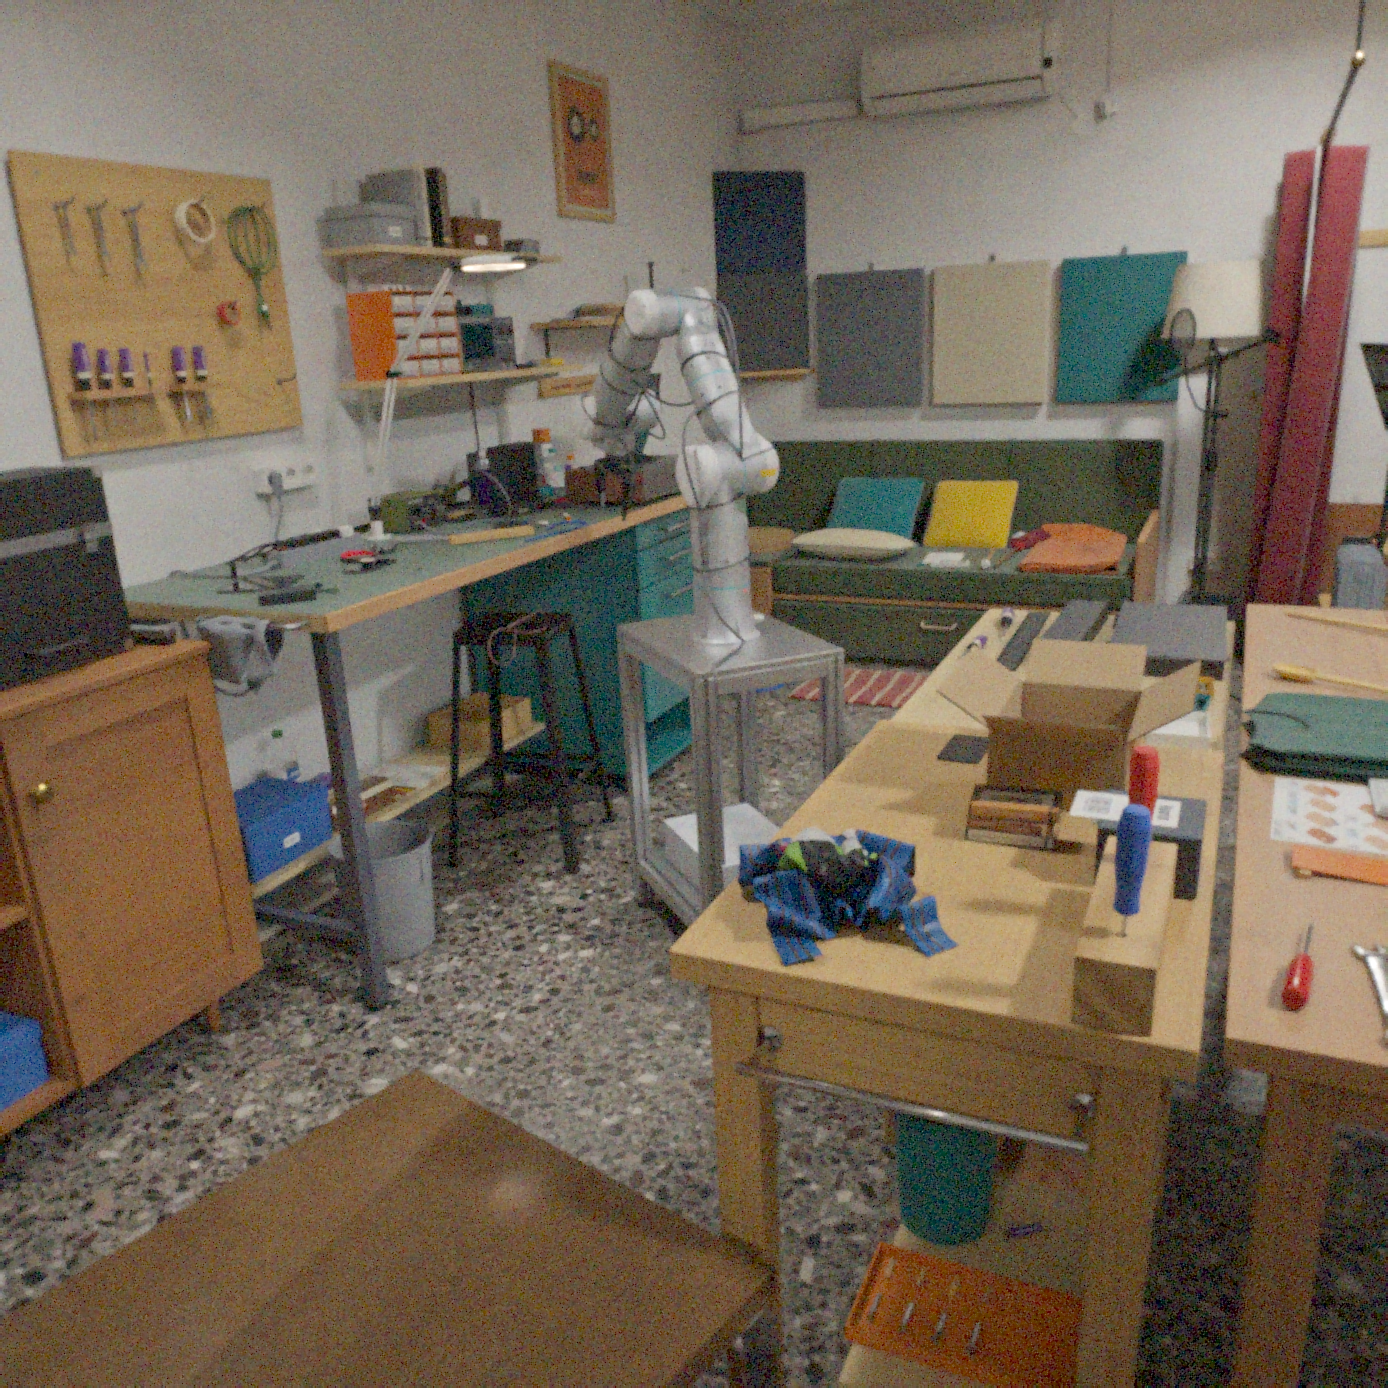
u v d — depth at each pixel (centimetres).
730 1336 117.3
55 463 246.3
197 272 271.6
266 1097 228.1
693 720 240.5
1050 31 463.2
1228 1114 209.4
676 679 246.5
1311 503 434.8
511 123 383.2
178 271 266.7
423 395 354.5
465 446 375.6
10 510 200.3
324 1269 125.1
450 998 259.8
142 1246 129.5
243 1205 135.2
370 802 308.8
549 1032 245.2
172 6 262.3
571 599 359.5
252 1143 214.9
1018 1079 115.9
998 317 514.8
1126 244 490.2
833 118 522.1
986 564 467.7
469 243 337.0
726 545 250.2
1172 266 480.4
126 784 217.2
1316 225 409.0
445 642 374.8
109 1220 197.0
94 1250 190.4
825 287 543.0
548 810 360.9
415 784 324.9
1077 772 151.3
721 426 252.1
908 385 539.9
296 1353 114.6
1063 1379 135.4
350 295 310.5
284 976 272.2
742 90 538.6
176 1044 247.1
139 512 266.4
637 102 457.3
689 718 404.6
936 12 495.3
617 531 345.9
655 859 288.5
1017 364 517.1
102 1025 215.6
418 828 286.7
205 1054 243.1
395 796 321.3
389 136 331.0
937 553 505.8
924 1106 113.6
